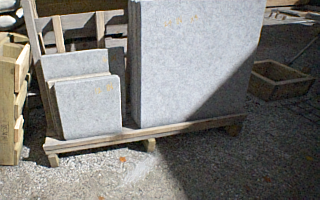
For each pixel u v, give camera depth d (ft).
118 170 2.922
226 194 2.446
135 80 2.864
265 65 4.850
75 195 2.616
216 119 3.002
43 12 3.194
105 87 2.677
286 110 3.800
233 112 3.143
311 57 5.923
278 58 6.006
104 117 2.860
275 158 2.837
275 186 2.460
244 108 3.976
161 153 3.144
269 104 3.992
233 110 3.127
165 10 2.364
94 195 2.597
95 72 2.843
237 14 2.498
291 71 4.319
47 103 3.076
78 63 2.758
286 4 13.898
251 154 2.953
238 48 2.695
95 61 2.778
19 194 2.679
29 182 2.838
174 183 2.654
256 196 2.377
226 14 2.479
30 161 3.186
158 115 2.964
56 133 3.146
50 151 2.882
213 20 2.489
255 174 2.647
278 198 2.320
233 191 2.470
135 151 3.218
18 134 2.739
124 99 3.080
